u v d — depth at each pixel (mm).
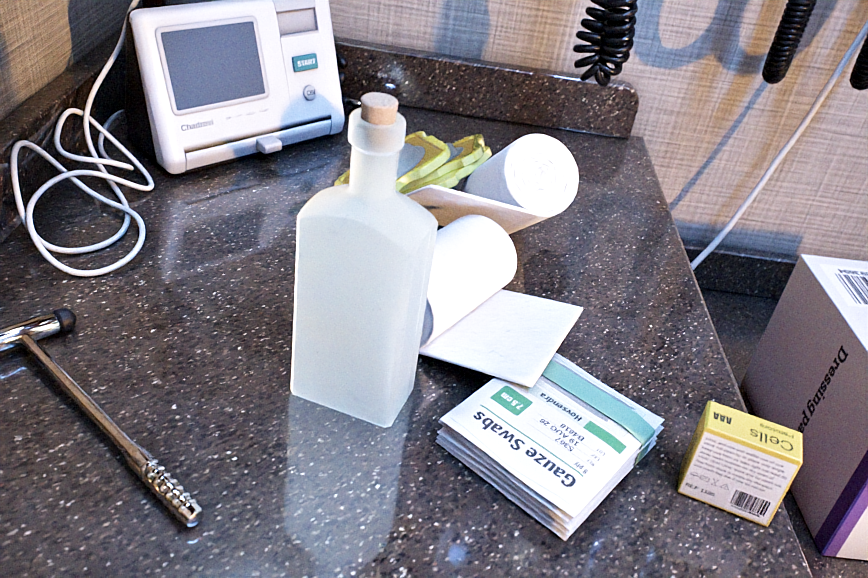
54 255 558
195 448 435
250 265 579
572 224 697
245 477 423
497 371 483
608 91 839
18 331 470
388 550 398
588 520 431
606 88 837
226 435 445
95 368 474
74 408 447
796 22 694
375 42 842
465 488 437
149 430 441
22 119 589
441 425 473
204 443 438
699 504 452
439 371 512
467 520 420
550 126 863
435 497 429
